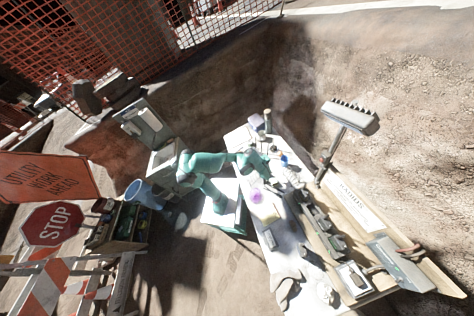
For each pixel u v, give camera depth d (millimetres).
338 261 656
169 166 1433
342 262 647
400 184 872
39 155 1293
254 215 942
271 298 1171
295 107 1671
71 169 1505
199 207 1977
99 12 1798
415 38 628
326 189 812
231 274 1373
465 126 578
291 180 989
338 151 1195
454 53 545
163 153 1668
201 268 1505
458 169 649
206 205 1278
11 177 1349
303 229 780
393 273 493
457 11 563
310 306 619
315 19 1116
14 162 1267
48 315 1054
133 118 1363
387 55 739
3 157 1213
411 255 433
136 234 2029
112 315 1311
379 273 590
